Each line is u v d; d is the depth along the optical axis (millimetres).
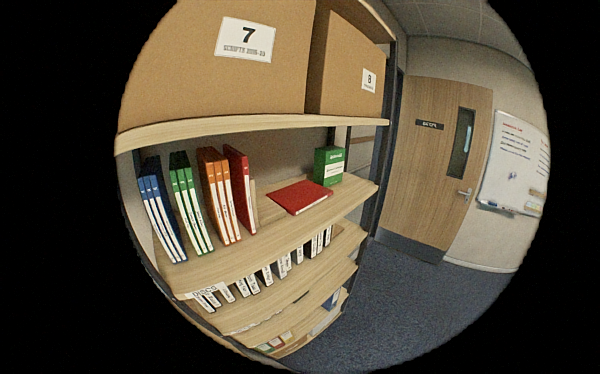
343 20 316
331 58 323
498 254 1081
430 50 1428
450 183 1430
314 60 325
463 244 1454
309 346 680
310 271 515
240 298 341
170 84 121
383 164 666
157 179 167
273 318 454
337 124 369
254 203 352
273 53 223
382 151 660
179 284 140
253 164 559
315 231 399
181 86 134
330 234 677
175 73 122
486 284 933
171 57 108
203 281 181
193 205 223
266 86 232
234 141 483
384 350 599
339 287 694
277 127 251
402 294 1233
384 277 1484
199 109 163
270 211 420
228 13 142
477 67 1139
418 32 1379
